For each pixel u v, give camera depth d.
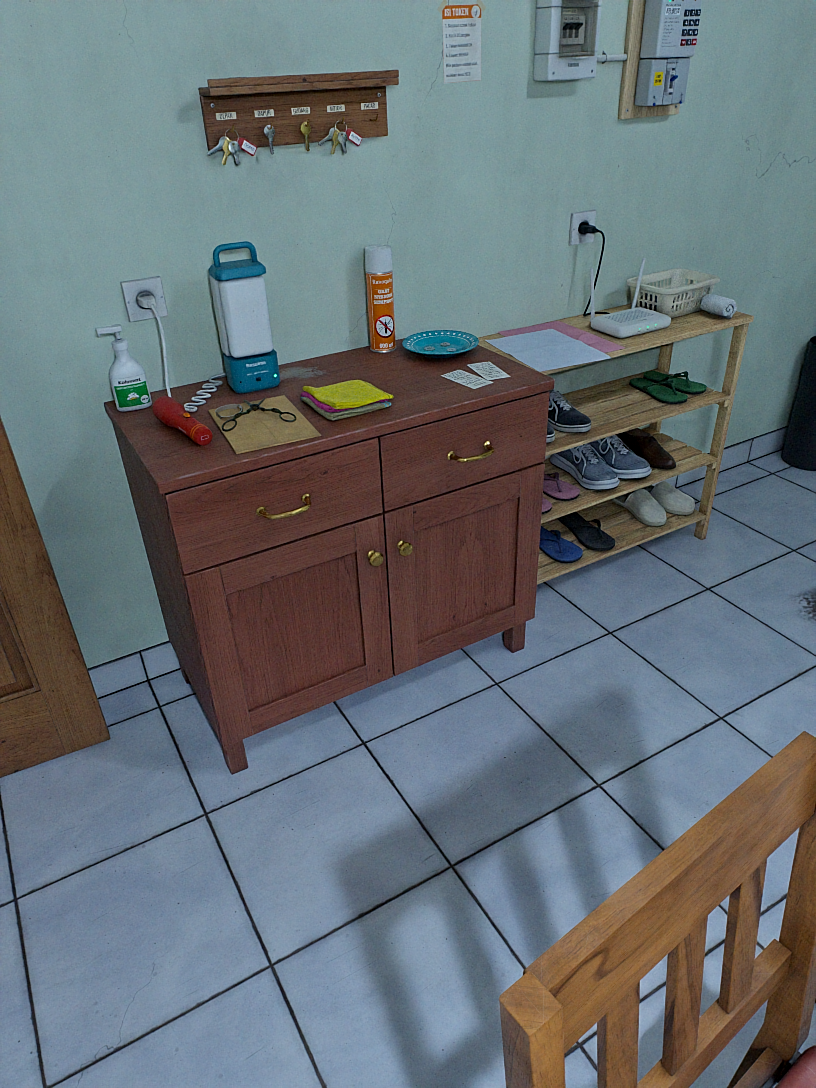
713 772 1.781
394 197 1.843
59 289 1.573
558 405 2.167
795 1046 0.872
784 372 2.942
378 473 1.604
